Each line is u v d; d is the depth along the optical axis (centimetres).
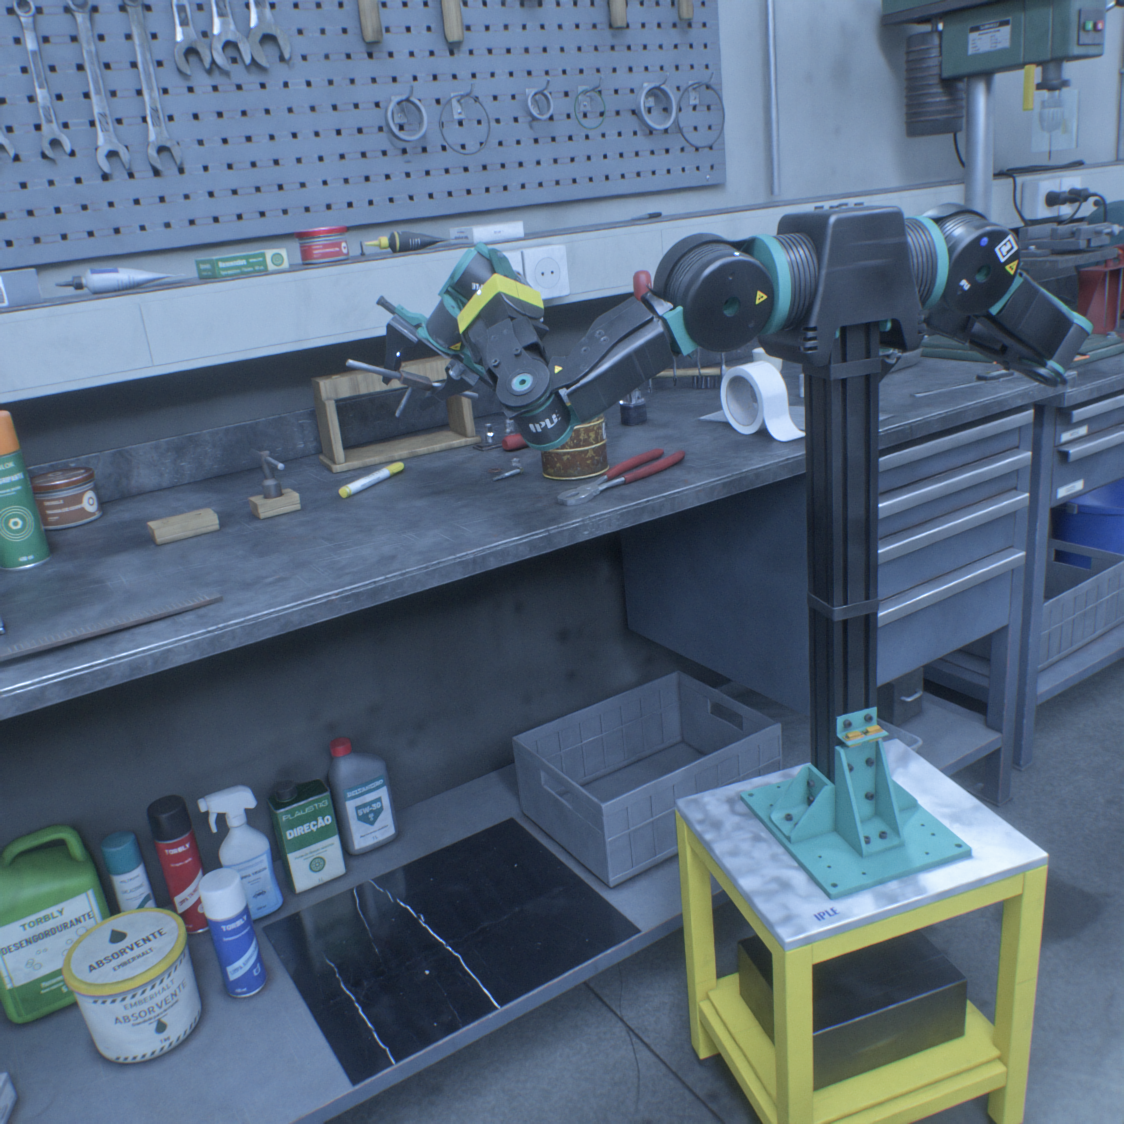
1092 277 220.8
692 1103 150.2
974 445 177.1
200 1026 151.3
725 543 181.0
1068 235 208.0
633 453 155.7
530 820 193.8
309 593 112.3
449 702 207.6
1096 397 202.9
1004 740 205.7
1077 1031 154.4
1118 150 283.8
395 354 126.7
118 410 160.6
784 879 124.1
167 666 104.0
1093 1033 153.7
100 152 147.5
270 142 161.4
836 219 102.4
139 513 152.7
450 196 181.9
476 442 172.6
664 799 173.7
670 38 196.1
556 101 186.4
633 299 105.9
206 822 185.2
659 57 195.8
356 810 185.7
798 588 167.7
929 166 245.5
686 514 188.5
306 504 147.6
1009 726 205.4
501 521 130.0
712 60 202.5
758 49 210.3
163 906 184.5
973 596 187.7
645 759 208.9
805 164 224.4
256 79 158.0
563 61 185.2
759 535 172.5
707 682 239.4
